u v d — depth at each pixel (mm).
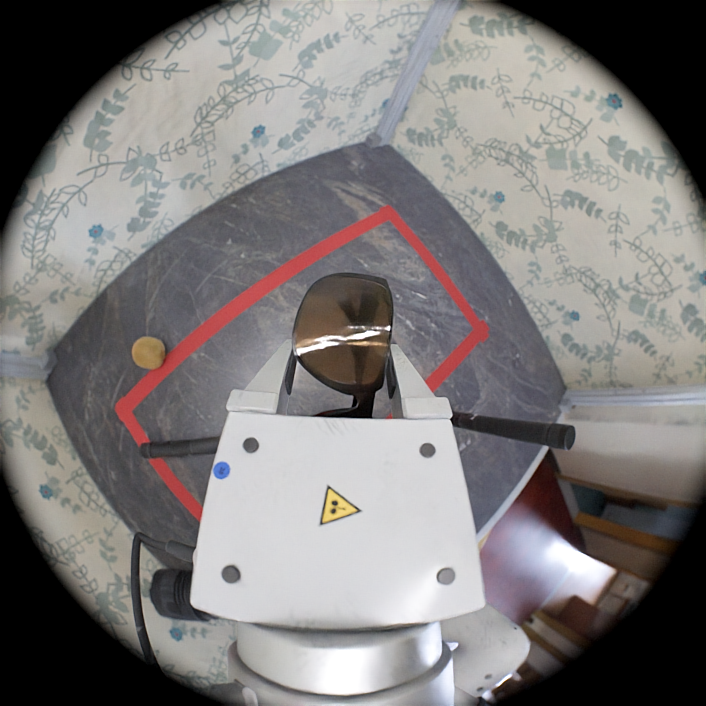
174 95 127
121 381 281
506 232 420
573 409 1065
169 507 275
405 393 119
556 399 501
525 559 1252
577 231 290
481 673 85
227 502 63
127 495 254
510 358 468
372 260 413
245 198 370
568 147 204
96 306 276
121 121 105
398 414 116
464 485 75
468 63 198
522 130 242
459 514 67
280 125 285
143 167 184
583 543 1417
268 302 361
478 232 479
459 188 433
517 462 446
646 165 116
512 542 1229
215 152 255
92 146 99
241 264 357
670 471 465
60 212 119
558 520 1380
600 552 1206
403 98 324
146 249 309
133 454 271
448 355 427
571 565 1433
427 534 62
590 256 295
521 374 472
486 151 323
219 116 200
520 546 1246
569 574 1423
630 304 265
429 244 450
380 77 269
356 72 240
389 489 73
